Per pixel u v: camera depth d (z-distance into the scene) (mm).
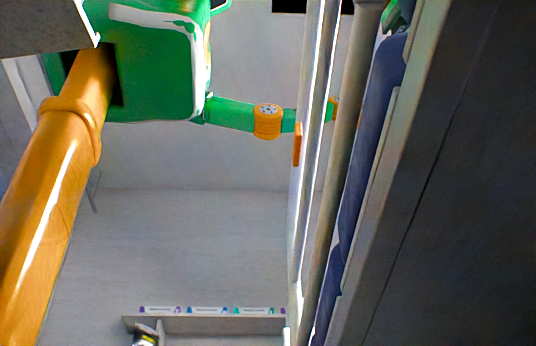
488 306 725
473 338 804
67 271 3251
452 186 529
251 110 1207
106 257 3333
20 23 541
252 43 2840
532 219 573
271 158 3529
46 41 558
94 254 3345
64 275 3231
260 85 3058
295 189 1169
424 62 422
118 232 3471
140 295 3154
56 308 3075
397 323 763
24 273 656
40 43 560
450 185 528
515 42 401
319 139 811
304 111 995
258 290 3208
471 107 450
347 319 754
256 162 3558
